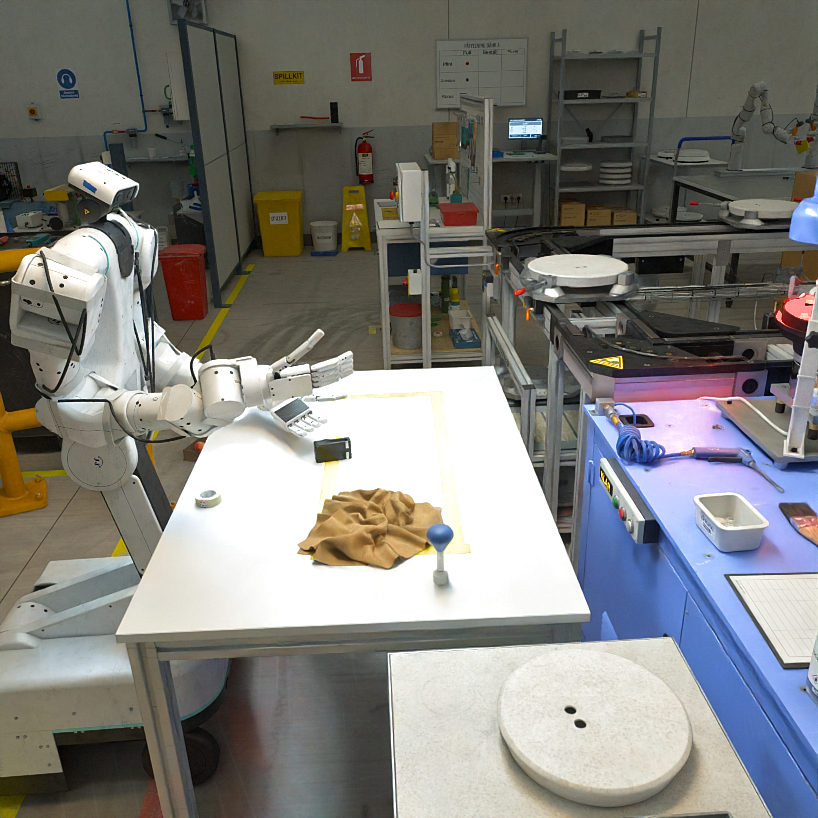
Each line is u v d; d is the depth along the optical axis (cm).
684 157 715.8
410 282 364.1
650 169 799.8
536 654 121.3
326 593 137.2
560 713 105.1
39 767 183.8
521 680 110.9
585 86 764.7
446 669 118.8
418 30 736.9
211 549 151.0
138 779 195.9
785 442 169.1
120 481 172.7
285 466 182.5
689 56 759.1
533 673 112.2
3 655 183.7
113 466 171.2
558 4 734.7
